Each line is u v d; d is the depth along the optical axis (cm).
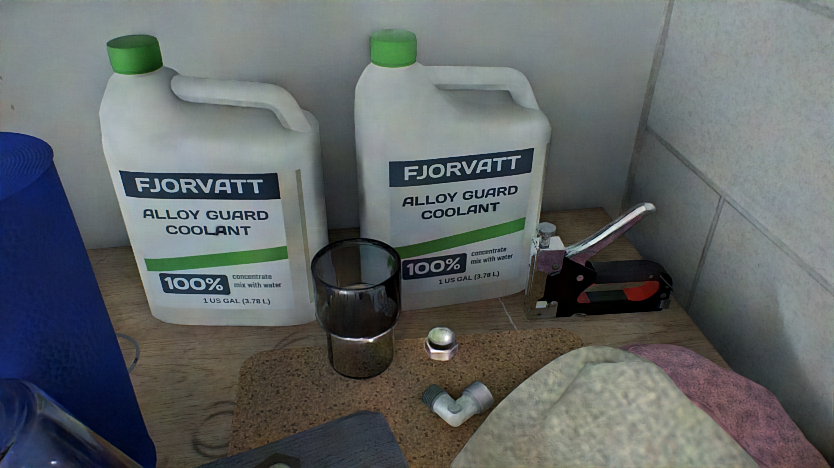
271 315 65.4
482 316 68.3
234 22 67.7
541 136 60.7
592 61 76.8
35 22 64.6
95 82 68.8
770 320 62.0
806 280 56.8
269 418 56.1
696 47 70.1
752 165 62.7
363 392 58.7
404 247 63.7
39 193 35.9
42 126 70.5
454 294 68.6
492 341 64.5
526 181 62.8
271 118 59.8
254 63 70.4
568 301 67.1
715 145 68.2
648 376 52.3
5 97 68.1
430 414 56.5
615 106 80.7
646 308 68.8
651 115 80.7
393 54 56.1
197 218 58.8
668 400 51.4
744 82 62.8
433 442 54.0
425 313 68.7
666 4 74.0
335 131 76.4
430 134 57.8
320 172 63.5
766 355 63.0
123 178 56.9
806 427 58.4
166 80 56.1
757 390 56.2
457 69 60.1
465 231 64.2
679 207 76.2
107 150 56.2
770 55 58.9
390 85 56.7
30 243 35.8
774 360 61.9
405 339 64.6
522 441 53.6
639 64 78.0
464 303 70.2
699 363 58.2
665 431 51.0
